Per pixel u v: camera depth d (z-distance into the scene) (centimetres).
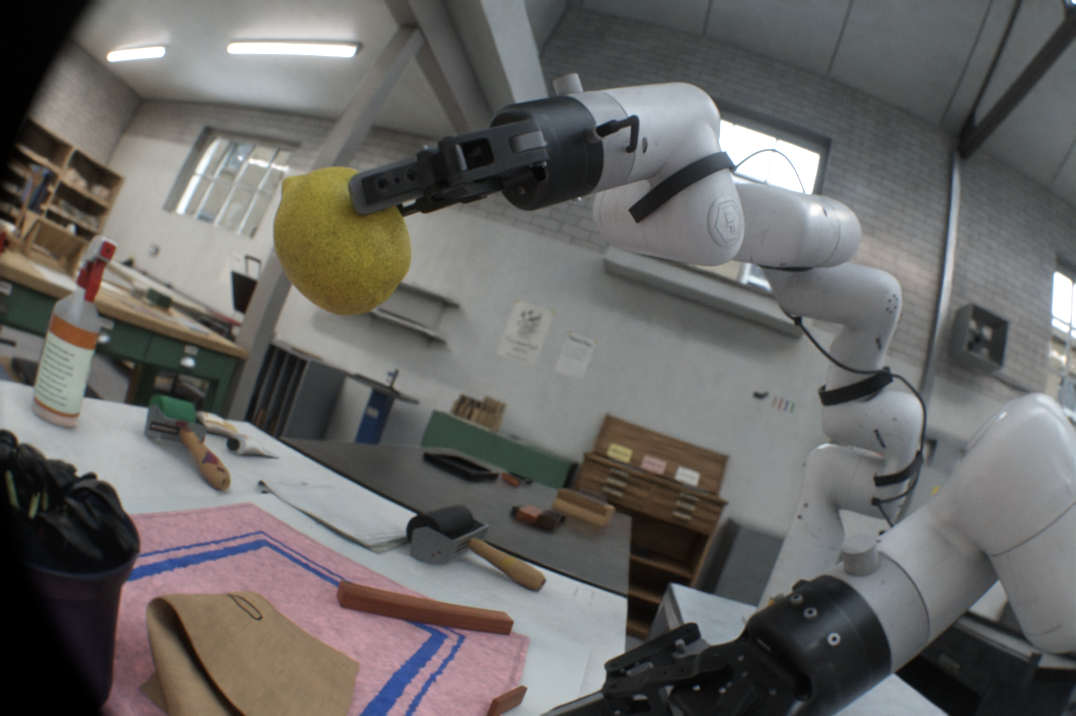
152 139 488.0
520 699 34.0
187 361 176.4
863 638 20.9
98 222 469.8
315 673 24.0
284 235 25.8
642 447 371.4
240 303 399.3
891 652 20.8
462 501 110.9
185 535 34.7
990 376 368.9
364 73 355.7
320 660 26.0
